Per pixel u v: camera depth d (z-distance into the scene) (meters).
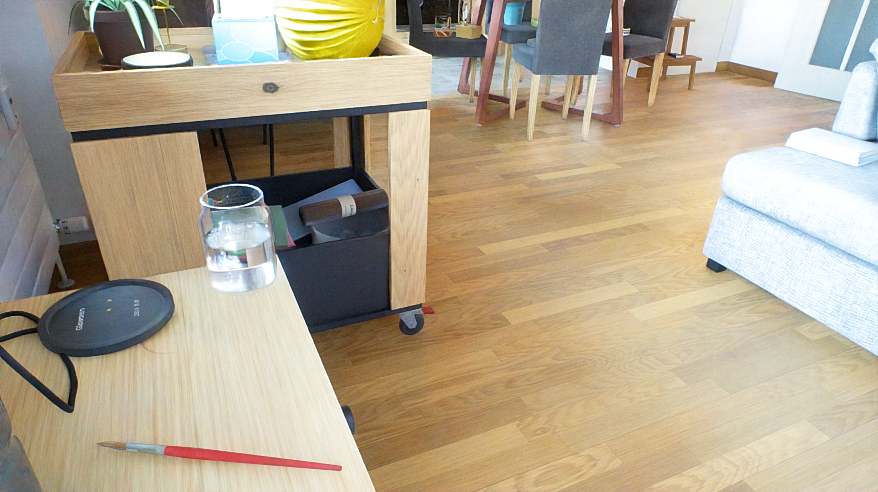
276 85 1.135
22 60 1.596
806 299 1.687
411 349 1.575
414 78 1.249
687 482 1.213
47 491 0.400
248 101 1.127
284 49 1.424
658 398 1.434
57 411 0.466
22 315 0.573
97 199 1.094
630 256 2.074
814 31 4.245
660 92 4.340
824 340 1.665
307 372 0.515
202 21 2.286
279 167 2.749
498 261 2.015
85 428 0.451
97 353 0.523
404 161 1.332
